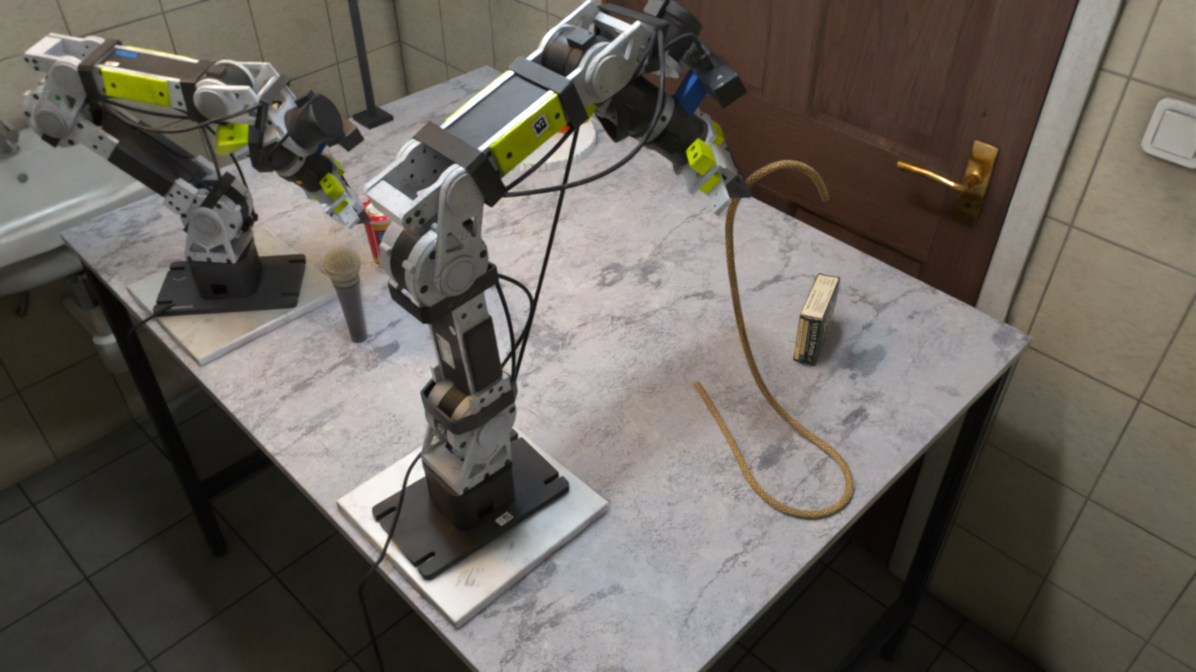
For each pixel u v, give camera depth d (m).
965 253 1.635
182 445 1.946
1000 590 1.962
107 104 1.300
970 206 1.579
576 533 1.127
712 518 1.152
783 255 1.569
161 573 2.140
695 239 1.602
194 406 2.544
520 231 1.614
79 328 2.267
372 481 1.171
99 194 1.996
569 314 1.446
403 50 2.576
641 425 1.270
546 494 1.145
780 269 1.540
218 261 1.383
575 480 1.175
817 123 1.724
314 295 1.450
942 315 1.454
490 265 0.935
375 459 1.219
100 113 1.290
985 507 1.881
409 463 1.194
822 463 1.222
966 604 2.055
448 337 0.966
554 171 1.765
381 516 1.124
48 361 2.248
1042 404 1.670
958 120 1.538
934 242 1.669
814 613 2.080
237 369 1.345
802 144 1.771
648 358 1.372
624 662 1.005
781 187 1.859
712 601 1.063
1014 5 1.376
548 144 1.835
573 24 2.051
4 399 2.211
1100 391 1.577
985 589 1.992
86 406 2.378
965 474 1.596
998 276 1.594
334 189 1.313
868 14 1.552
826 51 1.650
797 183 1.825
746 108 1.825
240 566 2.157
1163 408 1.512
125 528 2.234
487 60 2.331
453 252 0.863
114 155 1.280
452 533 1.100
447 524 1.109
